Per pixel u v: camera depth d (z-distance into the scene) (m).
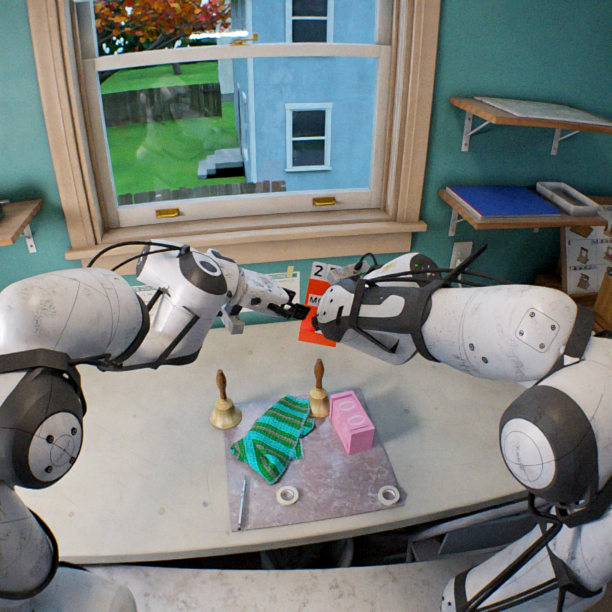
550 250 1.574
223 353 1.400
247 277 0.895
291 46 1.151
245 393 1.261
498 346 0.459
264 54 1.152
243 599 0.864
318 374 1.135
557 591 0.430
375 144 1.343
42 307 0.425
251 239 1.326
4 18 0.909
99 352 0.505
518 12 1.094
